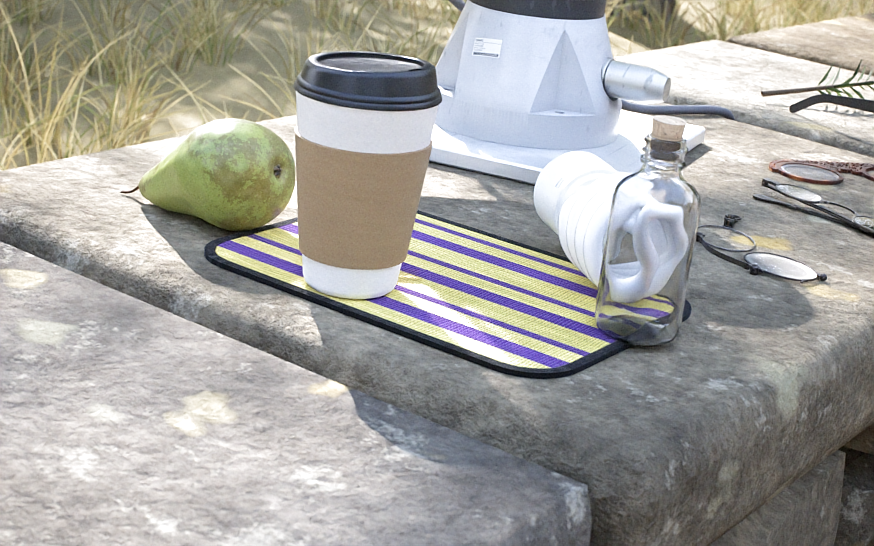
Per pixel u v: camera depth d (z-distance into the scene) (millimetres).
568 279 779
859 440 931
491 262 792
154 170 809
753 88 1313
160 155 926
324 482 552
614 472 599
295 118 1045
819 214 950
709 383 676
